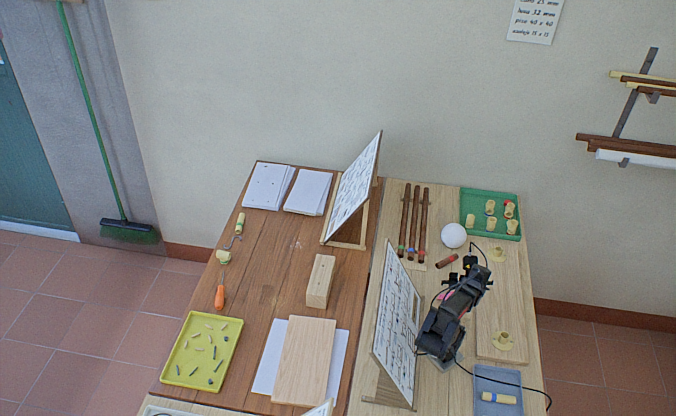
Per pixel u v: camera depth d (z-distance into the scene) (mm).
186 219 2863
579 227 2469
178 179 2679
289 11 2013
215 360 1705
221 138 2464
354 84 2173
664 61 1904
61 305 2804
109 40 2217
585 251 2559
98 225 3016
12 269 2968
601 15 1837
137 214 2901
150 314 2791
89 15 2154
